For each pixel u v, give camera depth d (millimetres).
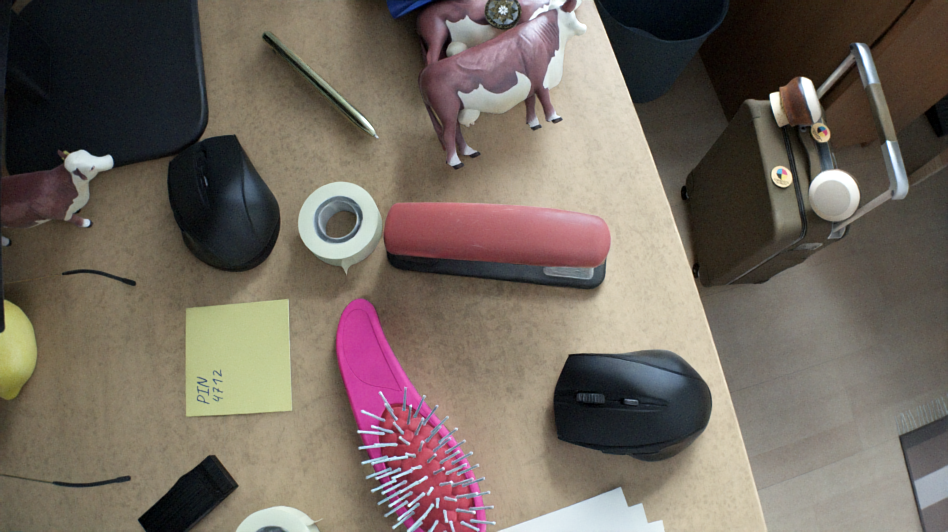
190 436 390
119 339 408
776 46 1017
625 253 423
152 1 471
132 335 409
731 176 961
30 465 382
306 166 443
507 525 375
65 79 452
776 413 1104
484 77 404
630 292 416
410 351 406
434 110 409
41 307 414
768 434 1093
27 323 384
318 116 454
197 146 427
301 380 401
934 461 1062
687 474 382
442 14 440
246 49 472
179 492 370
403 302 415
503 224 369
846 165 1243
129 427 391
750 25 1080
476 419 394
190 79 449
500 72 406
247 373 401
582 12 478
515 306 414
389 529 375
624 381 368
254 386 399
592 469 384
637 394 362
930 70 859
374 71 464
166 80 449
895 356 1129
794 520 1048
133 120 440
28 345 377
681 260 422
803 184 833
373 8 480
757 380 1122
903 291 1165
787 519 1049
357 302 399
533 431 391
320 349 406
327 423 393
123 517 374
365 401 380
